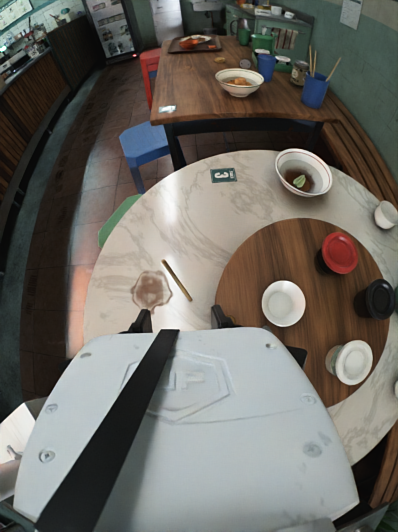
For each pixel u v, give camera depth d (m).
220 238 0.445
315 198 0.456
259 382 0.063
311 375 0.297
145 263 0.443
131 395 0.052
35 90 1.395
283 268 0.364
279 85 0.643
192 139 1.563
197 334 0.102
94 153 1.644
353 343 0.252
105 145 1.663
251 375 0.067
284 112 0.575
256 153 0.515
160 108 0.627
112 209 1.408
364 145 0.880
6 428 0.352
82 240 1.354
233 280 0.366
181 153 1.072
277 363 0.073
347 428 0.278
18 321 1.206
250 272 0.368
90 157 1.633
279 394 0.056
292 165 0.466
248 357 0.079
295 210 0.450
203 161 0.520
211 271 0.424
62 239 1.378
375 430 0.258
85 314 0.419
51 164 1.693
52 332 1.162
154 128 1.020
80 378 0.067
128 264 0.446
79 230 1.384
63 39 1.482
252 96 0.616
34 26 1.462
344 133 0.918
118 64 2.475
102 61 2.701
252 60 0.750
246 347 0.087
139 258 0.448
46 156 1.759
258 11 0.883
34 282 1.292
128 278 0.436
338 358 0.251
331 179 0.404
